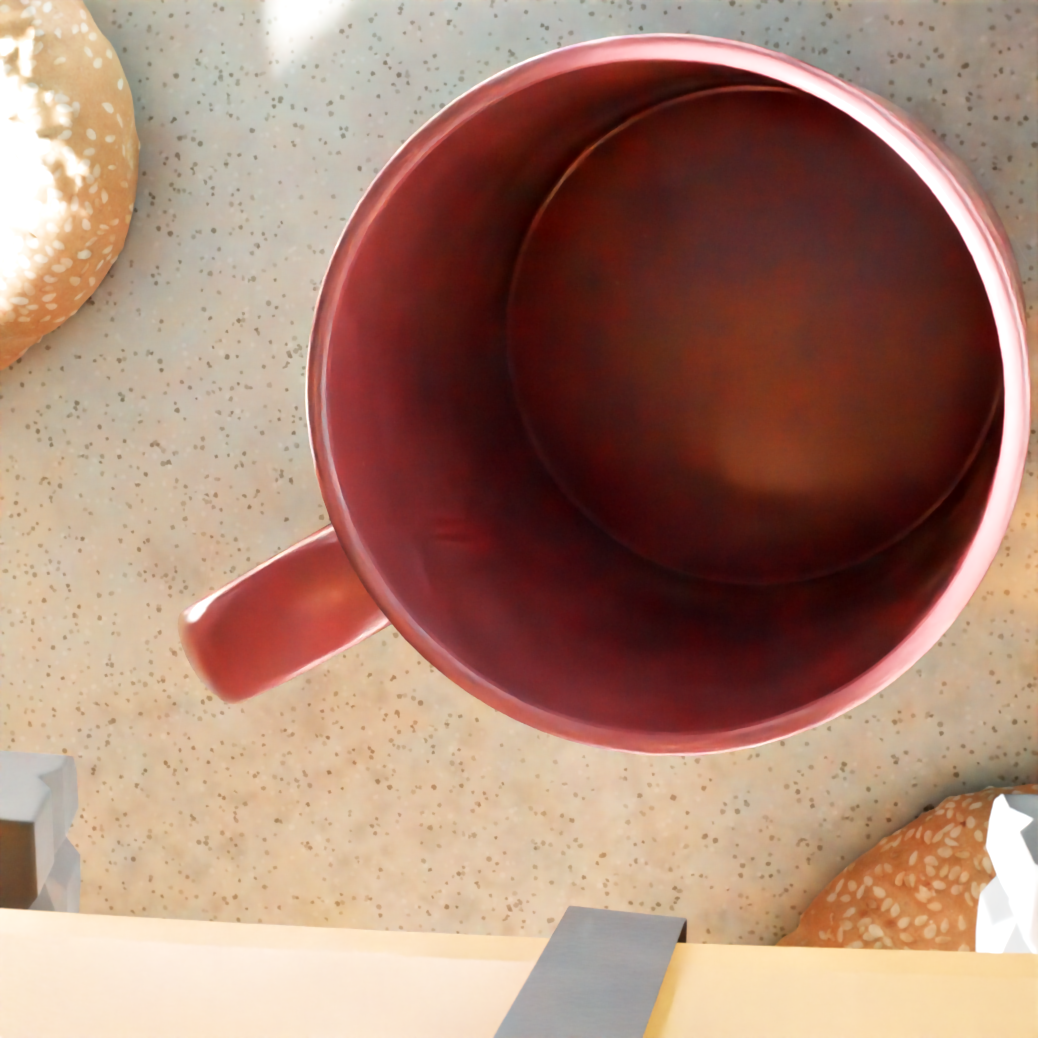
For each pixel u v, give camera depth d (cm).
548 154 32.5
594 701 27.4
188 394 37.1
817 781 35.9
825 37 34.1
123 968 13.8
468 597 28.6
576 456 35.5
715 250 34.6
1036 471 34.4
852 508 34.7
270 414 36.8
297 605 28.2
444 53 35.4
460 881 37.4
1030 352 34.2
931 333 34.1
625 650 30.1
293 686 37.5
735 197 34.4
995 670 35.0
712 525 35.2
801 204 34.2
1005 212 33.9
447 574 28.7
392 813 37.4
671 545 35.4
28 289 35.2
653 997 13.0
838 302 34.3
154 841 38.4
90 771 38.5
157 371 37.1
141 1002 13.4
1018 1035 13.4
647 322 35.0
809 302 34.4
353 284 26.6
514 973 14.0
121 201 35.5
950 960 14.4
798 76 24.8
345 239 26.1
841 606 31.6
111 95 35.0
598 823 36.7
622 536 35.6
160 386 37.2
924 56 33.8
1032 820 18.7
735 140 34.2
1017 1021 13.6
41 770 18.9
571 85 27.2
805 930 34.9
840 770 35.8
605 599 32.2
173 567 37.6
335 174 36.0
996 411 34.0
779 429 34.8
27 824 18.0
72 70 34.6
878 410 34.4
